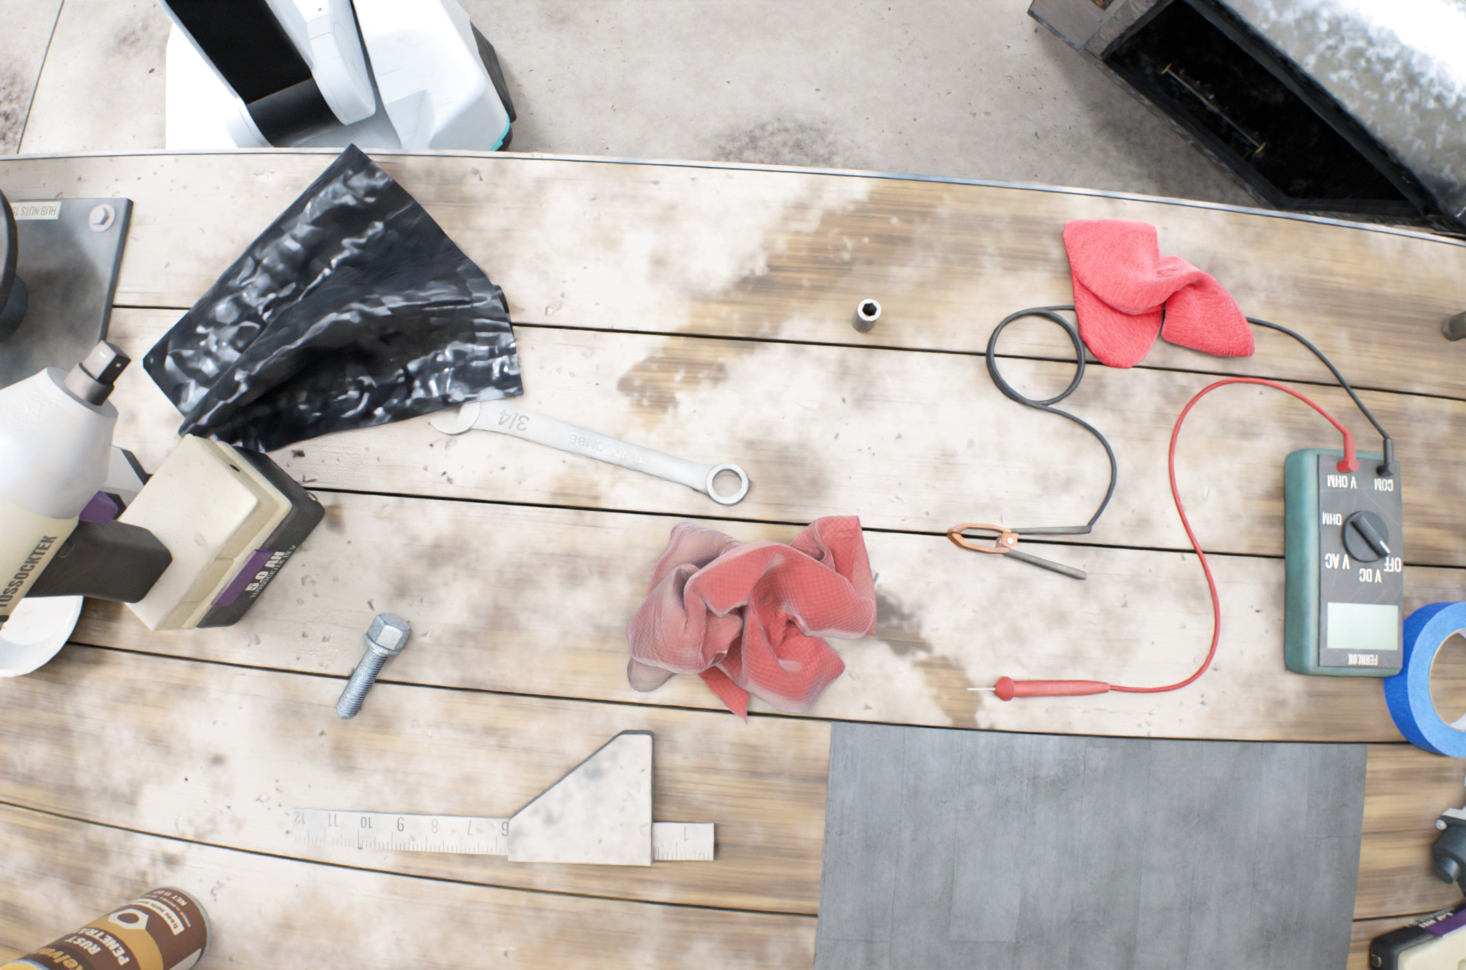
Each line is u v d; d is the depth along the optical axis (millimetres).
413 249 625
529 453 609
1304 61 887
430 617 594
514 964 561
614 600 592
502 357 611
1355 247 610
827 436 603
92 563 432
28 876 577
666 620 521
